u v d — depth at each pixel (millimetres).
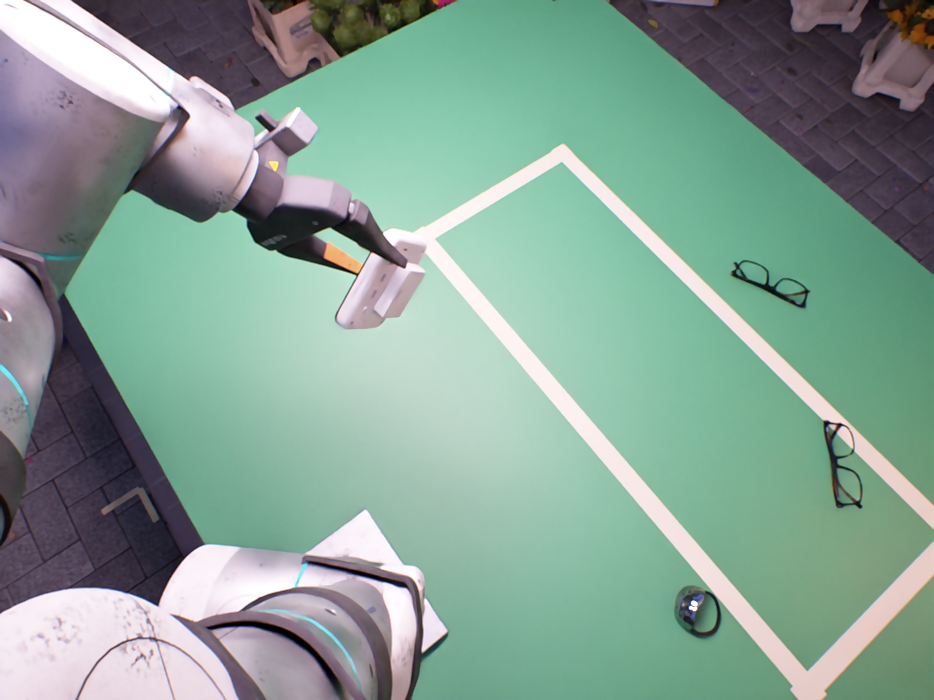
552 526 897
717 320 1040
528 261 1078
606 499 914
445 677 815
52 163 332
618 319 1036
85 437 1858
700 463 940
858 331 1037
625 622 847
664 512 908
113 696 114
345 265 636
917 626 854
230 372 982
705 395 985
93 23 405
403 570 487
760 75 2536
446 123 1201
